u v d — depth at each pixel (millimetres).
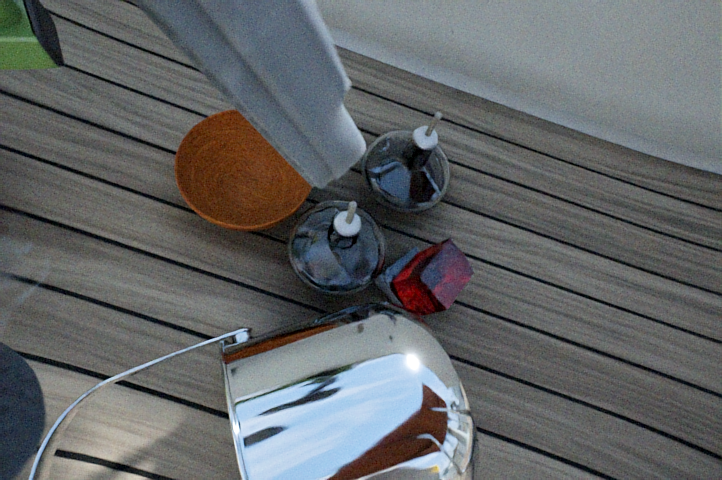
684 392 407
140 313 356
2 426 75
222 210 381
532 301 416
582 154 493
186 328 357
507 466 358
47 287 352
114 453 318
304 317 375
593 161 492
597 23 419
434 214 435
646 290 441
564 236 449
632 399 396
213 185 391
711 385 414
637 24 412
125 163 401
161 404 334
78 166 393
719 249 474
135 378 337
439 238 425
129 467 317
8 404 78
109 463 316
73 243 367
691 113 483
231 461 327
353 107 467
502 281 419
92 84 426
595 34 428
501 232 439
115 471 314
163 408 333
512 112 500
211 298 368
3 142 390
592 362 403
